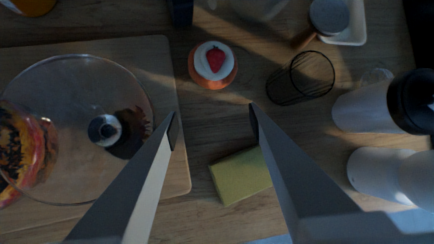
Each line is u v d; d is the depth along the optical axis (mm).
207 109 370
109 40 336
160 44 348
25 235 310
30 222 294
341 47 424
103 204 92
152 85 339
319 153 393
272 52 400
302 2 421
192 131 362
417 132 276
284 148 112
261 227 363
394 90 280
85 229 81
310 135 394
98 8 360
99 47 333
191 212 348
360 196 397
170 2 328
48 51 321
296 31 413
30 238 311
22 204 295
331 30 304
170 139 148
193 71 323
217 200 357
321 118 401
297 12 417
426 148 429
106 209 89
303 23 417
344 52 424
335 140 401
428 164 275
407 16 452
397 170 322
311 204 80
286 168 99
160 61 345
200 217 350
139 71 338
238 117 377
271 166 115
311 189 86
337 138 402
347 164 394
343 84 416
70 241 74
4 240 306
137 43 342
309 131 395
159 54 346
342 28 307
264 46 399
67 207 303
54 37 345
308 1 424
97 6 360
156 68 342
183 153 335
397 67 439
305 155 105
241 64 388
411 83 271
